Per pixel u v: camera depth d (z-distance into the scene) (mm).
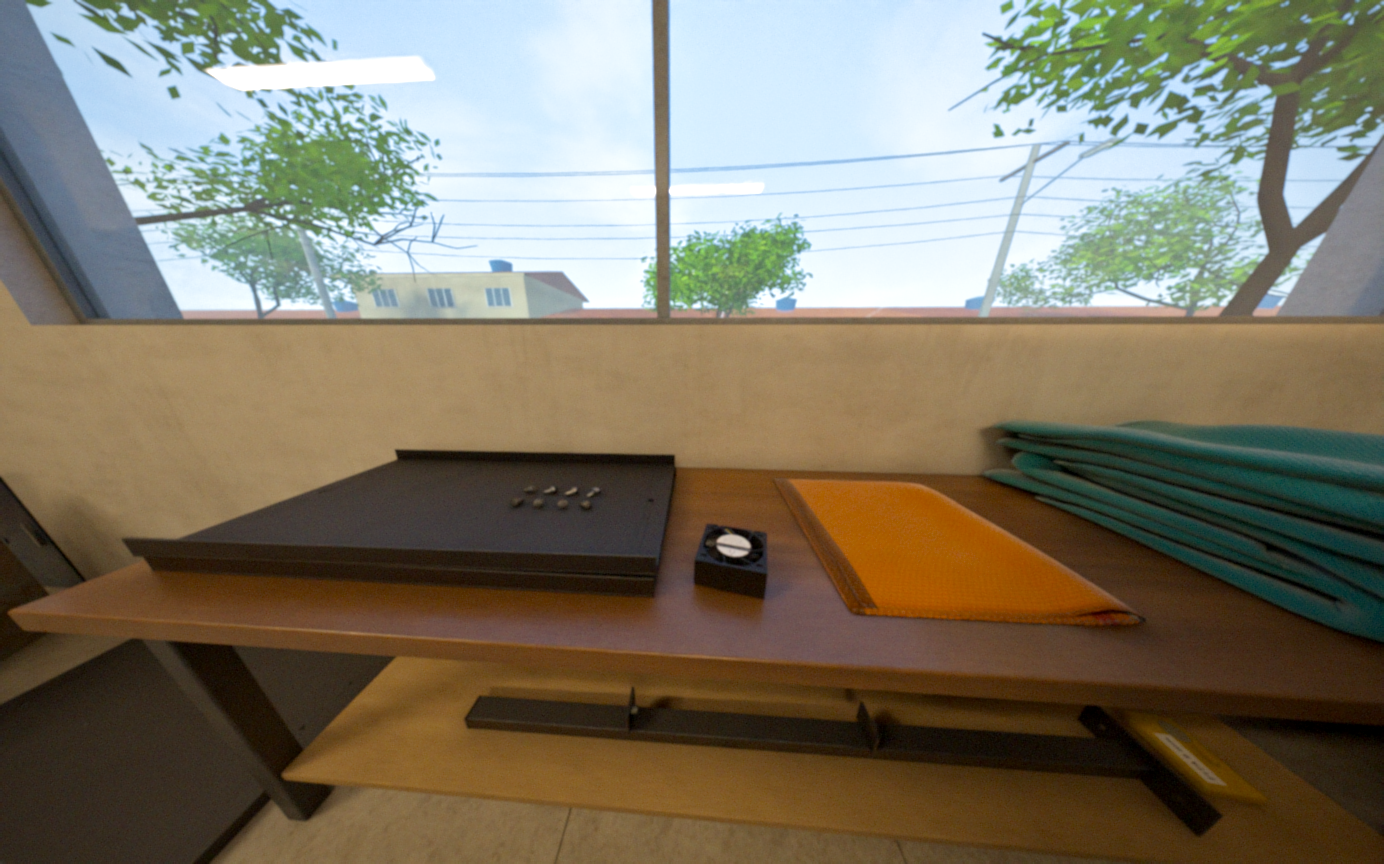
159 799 412
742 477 514
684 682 484
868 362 482
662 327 485
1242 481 269
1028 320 490
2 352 577
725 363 497
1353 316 460
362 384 551
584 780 373
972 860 379
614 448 560
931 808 352
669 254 499
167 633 241
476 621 239
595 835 397
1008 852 385
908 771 383
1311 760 473
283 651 614
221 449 618
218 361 554
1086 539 347
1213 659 211
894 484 470
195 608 249
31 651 634
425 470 479
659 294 512
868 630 232
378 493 402
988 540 323
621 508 366
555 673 497
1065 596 253
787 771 382
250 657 602
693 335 486
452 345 516
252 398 575
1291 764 468
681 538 346
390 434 581
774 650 216
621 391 524
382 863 374
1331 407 461
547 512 356
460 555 262
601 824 406
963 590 264
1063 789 367
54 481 676
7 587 634
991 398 488
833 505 407
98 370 576
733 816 345
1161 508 343
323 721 499
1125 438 336
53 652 633
